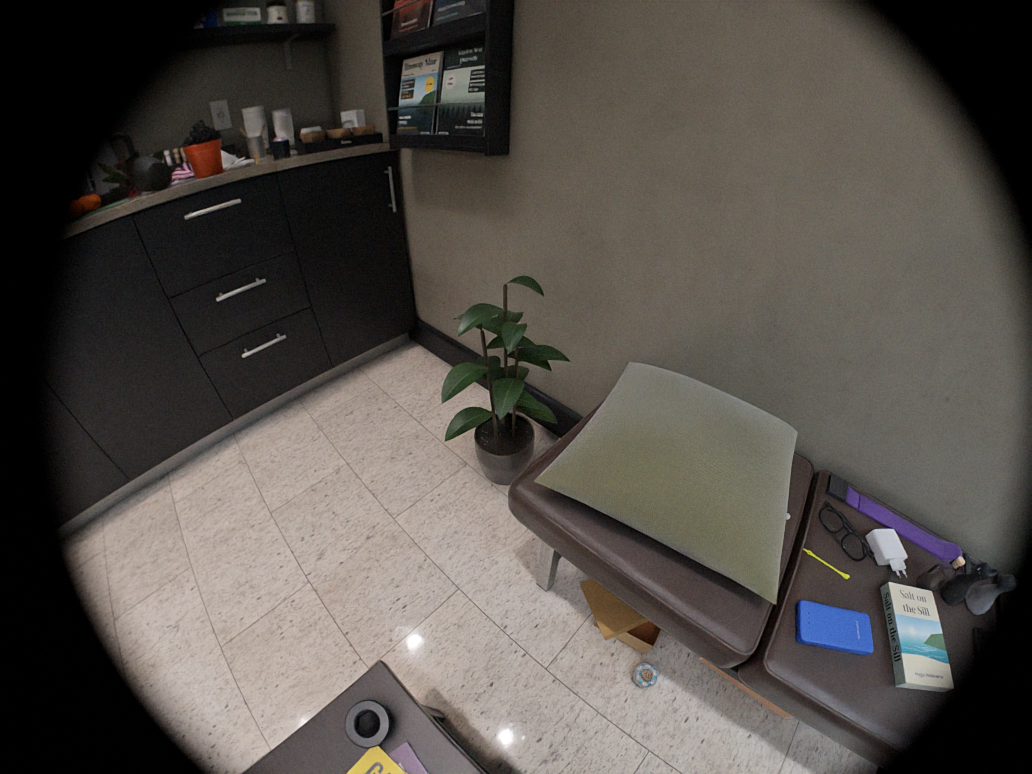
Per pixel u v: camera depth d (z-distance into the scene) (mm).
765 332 704
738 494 512
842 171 471
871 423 621
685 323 823
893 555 502
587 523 593
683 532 500
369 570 913
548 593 910
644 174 710
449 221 1197
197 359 960
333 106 1324
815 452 737
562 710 690
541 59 700
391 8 801
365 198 1188
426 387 1516
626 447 576
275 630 744
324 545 950
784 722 640
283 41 1017
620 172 741
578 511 610
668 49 539
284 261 1069
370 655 744
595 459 577
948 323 452
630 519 537
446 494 1129
